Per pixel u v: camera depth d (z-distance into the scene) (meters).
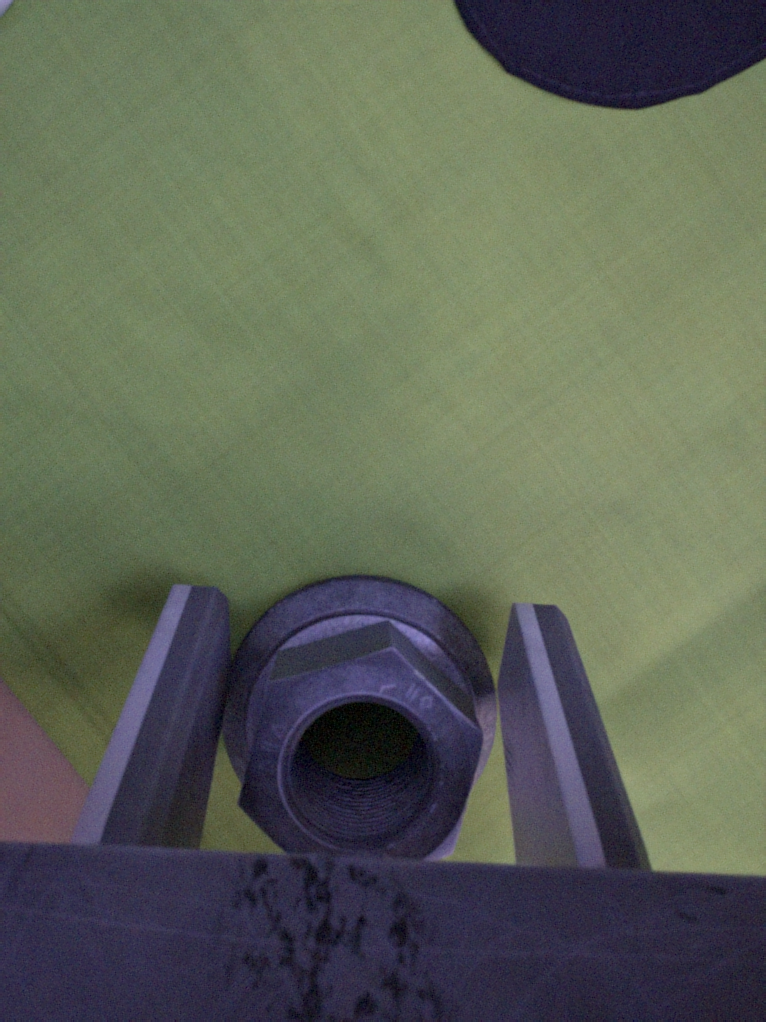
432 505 0.155
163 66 0.147
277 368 0.152
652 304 0.153
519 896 0.080
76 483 0.153
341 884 0.080
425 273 0.152
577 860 0.097
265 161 0.149
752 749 0.161
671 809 0.162
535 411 0.154
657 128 0.150
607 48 0.147
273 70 0.148
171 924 0.076
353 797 0.144
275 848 0.160
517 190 0.151
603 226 0.152
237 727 0.150
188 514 0.154
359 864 0.082
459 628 0.152
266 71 0.148
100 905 0.077
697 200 0.152
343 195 0.150
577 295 0.153
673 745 0.160
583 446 0.155
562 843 0.104
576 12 0.146
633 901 0.080
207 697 0.126
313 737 0.159
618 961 0.075
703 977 0.075
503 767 0.160
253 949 0.074
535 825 0.119
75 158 0.148
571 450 0.155
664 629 0.158
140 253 0.150
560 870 0.083
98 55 0.147
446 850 0.130
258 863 0.081
